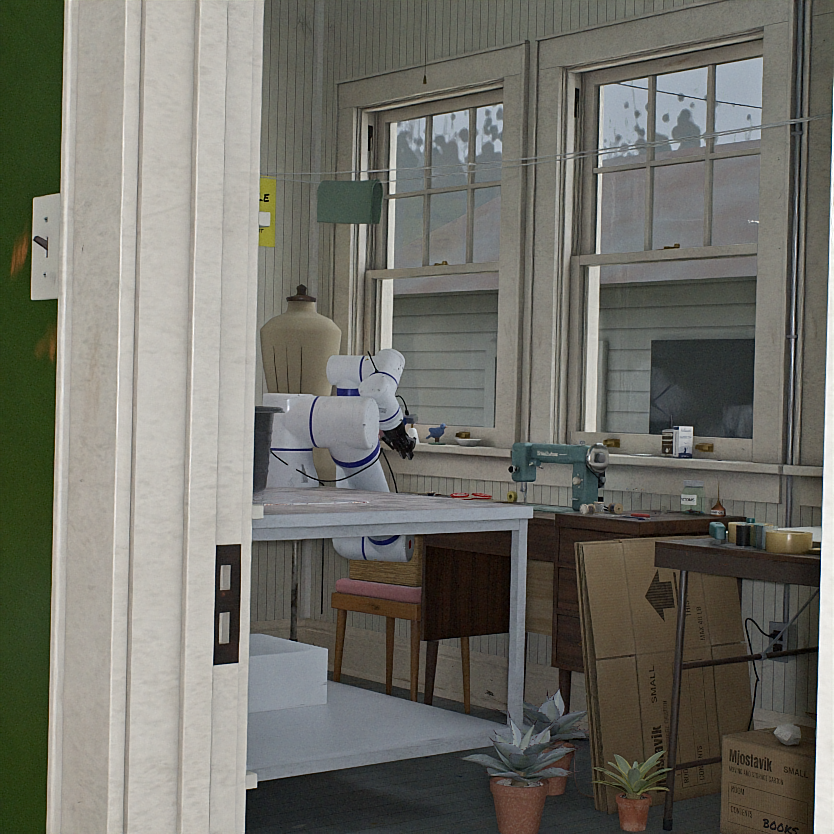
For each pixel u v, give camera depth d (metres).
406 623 6.258
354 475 5.142
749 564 4.006
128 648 1.681
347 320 6.535
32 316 1.853
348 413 4.964
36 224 1.839
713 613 4.747
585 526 4.813
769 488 4.930
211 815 1.742
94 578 1.698
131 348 1.676
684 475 5.186
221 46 1.716
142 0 1.676
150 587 1.688
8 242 1.902
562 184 5.655
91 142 1.715
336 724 4.356
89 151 1.718
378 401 5.320
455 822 4.264
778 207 4.916
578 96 5.693
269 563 6.635
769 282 4.938
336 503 4.322
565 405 5.670
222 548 1.742
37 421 1.841
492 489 5.897
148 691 1.690
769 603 4.946
